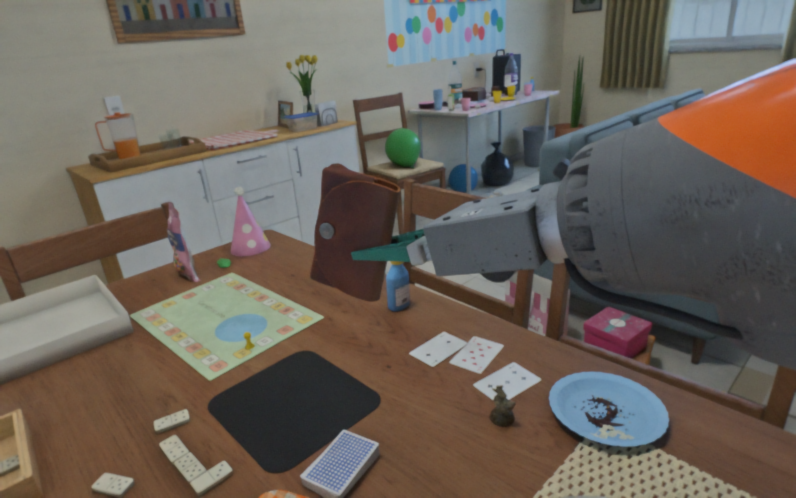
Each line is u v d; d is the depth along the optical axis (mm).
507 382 757
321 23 3175
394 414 714
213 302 1082
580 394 718
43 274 1165
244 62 2887
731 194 230
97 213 2244
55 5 2225
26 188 2314
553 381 751
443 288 1326
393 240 453
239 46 2844
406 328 923
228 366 855
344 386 780
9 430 729
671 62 4536
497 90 4116
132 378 850
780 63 3902
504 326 901
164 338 959
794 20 3782
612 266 284
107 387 833
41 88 2263
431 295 1032
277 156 2688
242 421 726
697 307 1797
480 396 734
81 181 2268
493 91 4126
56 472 667
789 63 240
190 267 1182
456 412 707
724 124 237
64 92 2326
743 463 588
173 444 685
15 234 2328
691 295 280
